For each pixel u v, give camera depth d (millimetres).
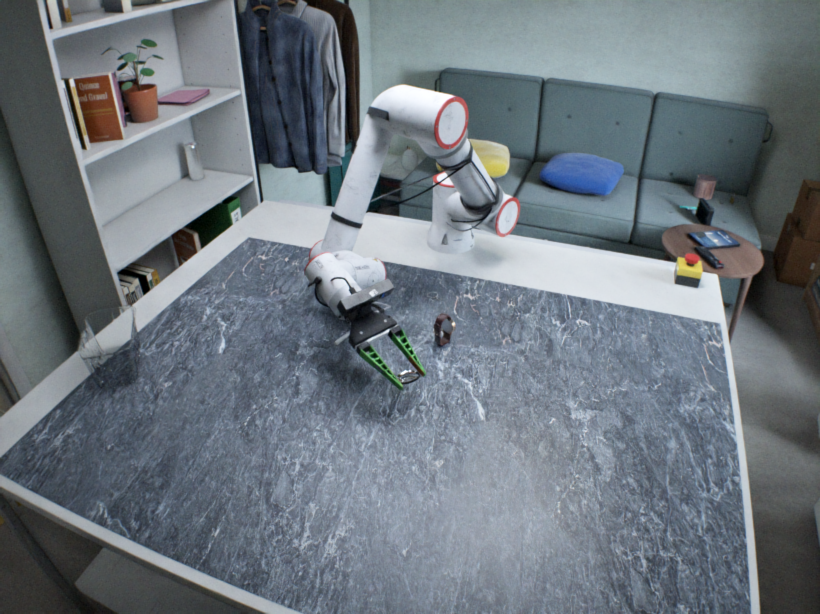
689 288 1574
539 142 3383
